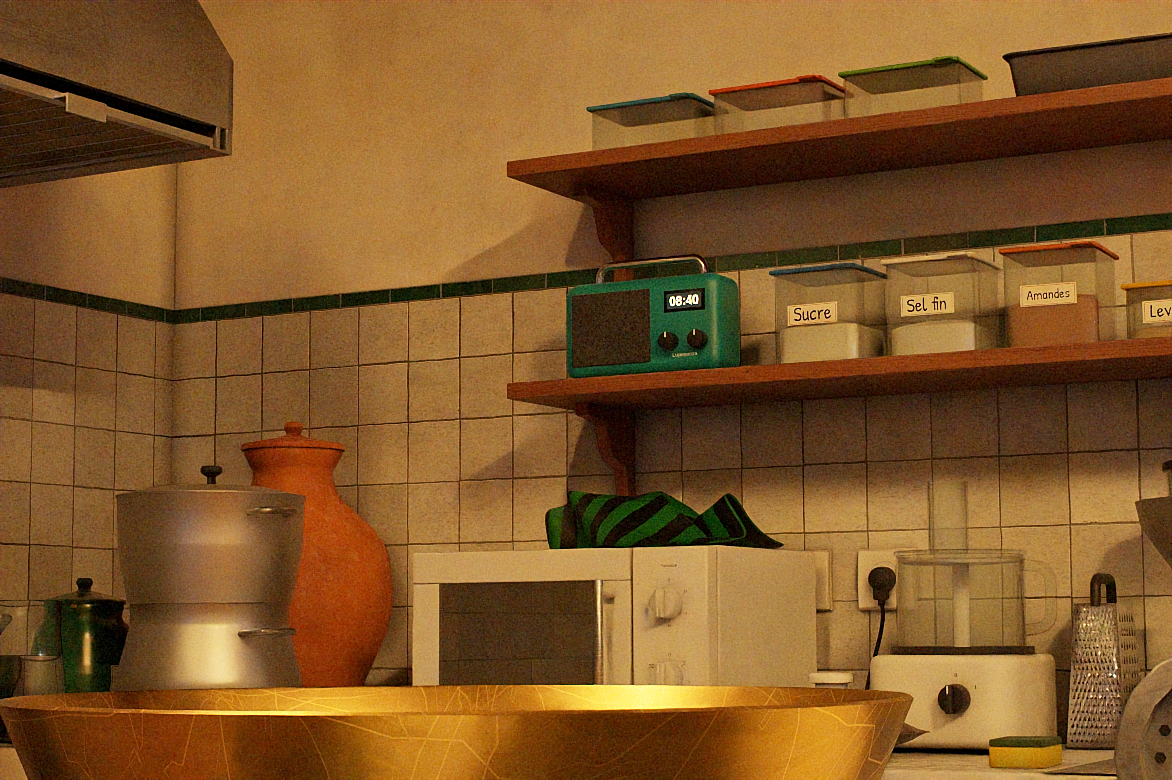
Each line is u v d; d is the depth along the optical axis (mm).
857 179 3215
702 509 3284
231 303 3769
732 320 3167
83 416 3608
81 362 3611
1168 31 3006
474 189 3544
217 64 2921
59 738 439
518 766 407
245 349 3740
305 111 3729
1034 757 2444
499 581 2973
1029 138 2977
